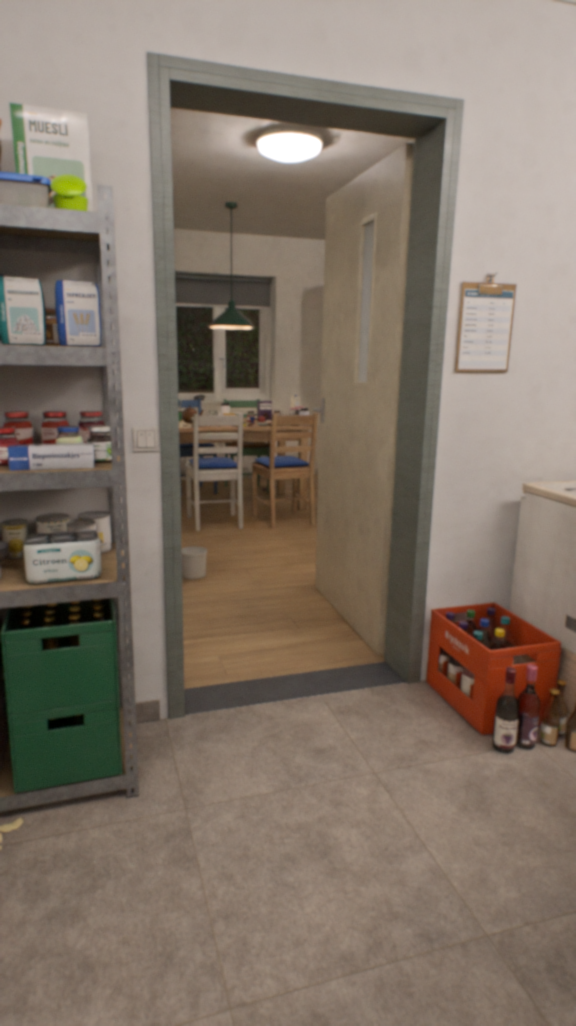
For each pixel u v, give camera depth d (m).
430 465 2.473
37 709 1.816
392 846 1.794
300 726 2.359
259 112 2.156
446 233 2.277
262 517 5.401
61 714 1.841
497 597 2.728
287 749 2.220
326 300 3.354
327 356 3.379
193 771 2.097
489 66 2.200
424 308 2.383
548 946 1.508
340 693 2.593
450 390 2.438
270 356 7.118
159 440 2.157
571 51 2.274
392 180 2.546
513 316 2.431
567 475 2.689
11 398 1.995
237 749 2.216
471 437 2.512
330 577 3.498
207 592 3.671
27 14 1.792
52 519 2.007
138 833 1.827
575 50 2.277
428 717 2.433
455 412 2.466
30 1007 1.353
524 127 2.286
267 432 5.441
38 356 1.615
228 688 2.618
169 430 2.148
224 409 5.934
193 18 1.910
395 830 1.854
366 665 2.832
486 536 2.640
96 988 1.392
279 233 6.501
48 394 2.023
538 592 2.481
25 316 1.668
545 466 2.646
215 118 3.403
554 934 1.539
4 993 1.382
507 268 2.391
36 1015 1.338
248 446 6.187
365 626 3.036
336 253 3.182
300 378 7.091
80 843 1.789
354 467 3.077
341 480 3.259
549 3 2.212
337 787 2.031
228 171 4.361
